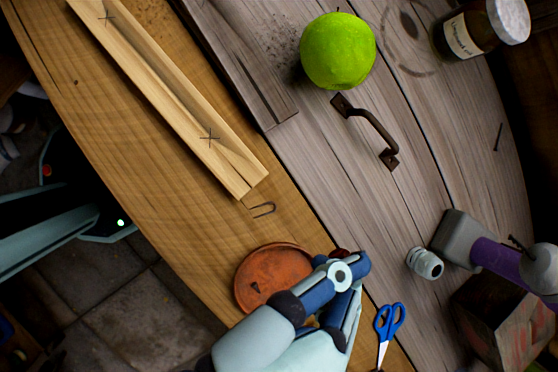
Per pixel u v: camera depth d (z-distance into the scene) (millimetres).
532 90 295
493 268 268
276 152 284
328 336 90
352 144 294
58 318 1112
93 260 1095
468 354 409
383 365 368
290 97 254
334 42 197
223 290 301
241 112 269
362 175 302
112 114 249
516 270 236
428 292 353
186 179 273
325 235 308
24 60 607
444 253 301
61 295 1096
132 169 262
